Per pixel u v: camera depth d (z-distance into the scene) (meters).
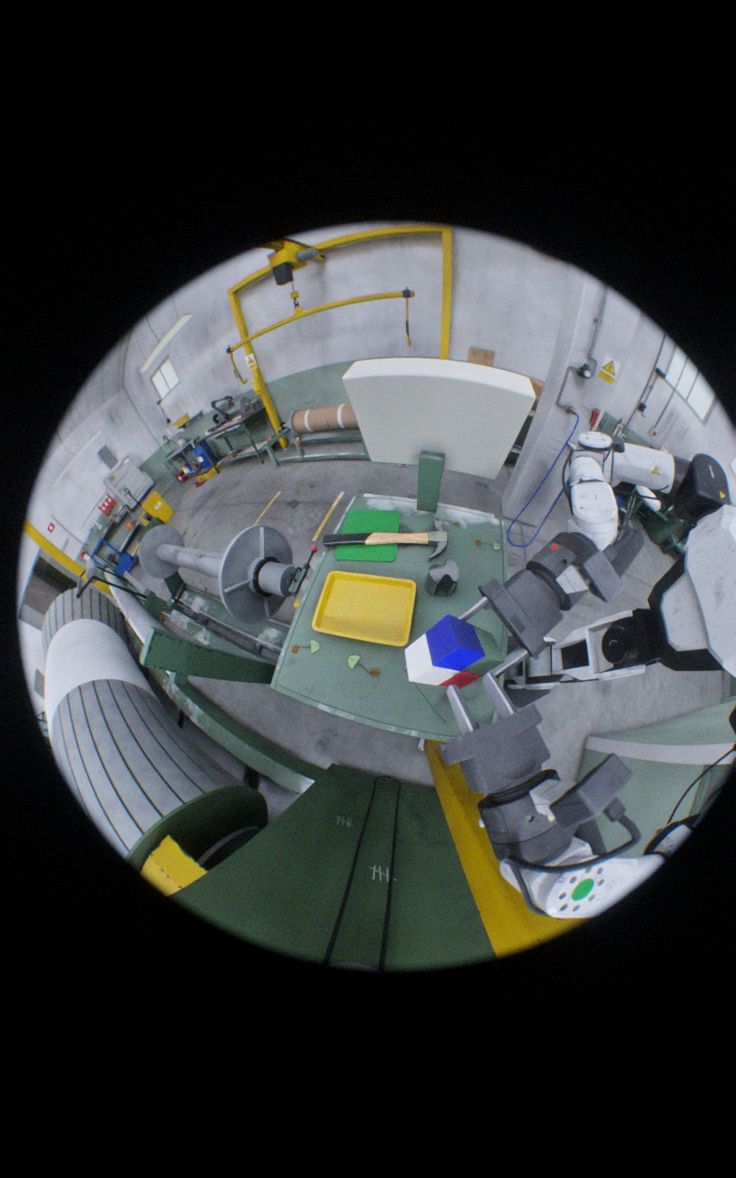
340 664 0.400
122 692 0.373
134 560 1.699
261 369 1.427
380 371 0.225
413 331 1.043
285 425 2.232
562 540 0.198
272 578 0.770
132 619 0.346
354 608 0.447
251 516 1.987
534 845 0.057
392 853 0.292
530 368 1.077
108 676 0.346
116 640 0.657
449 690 0.217
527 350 0.882
